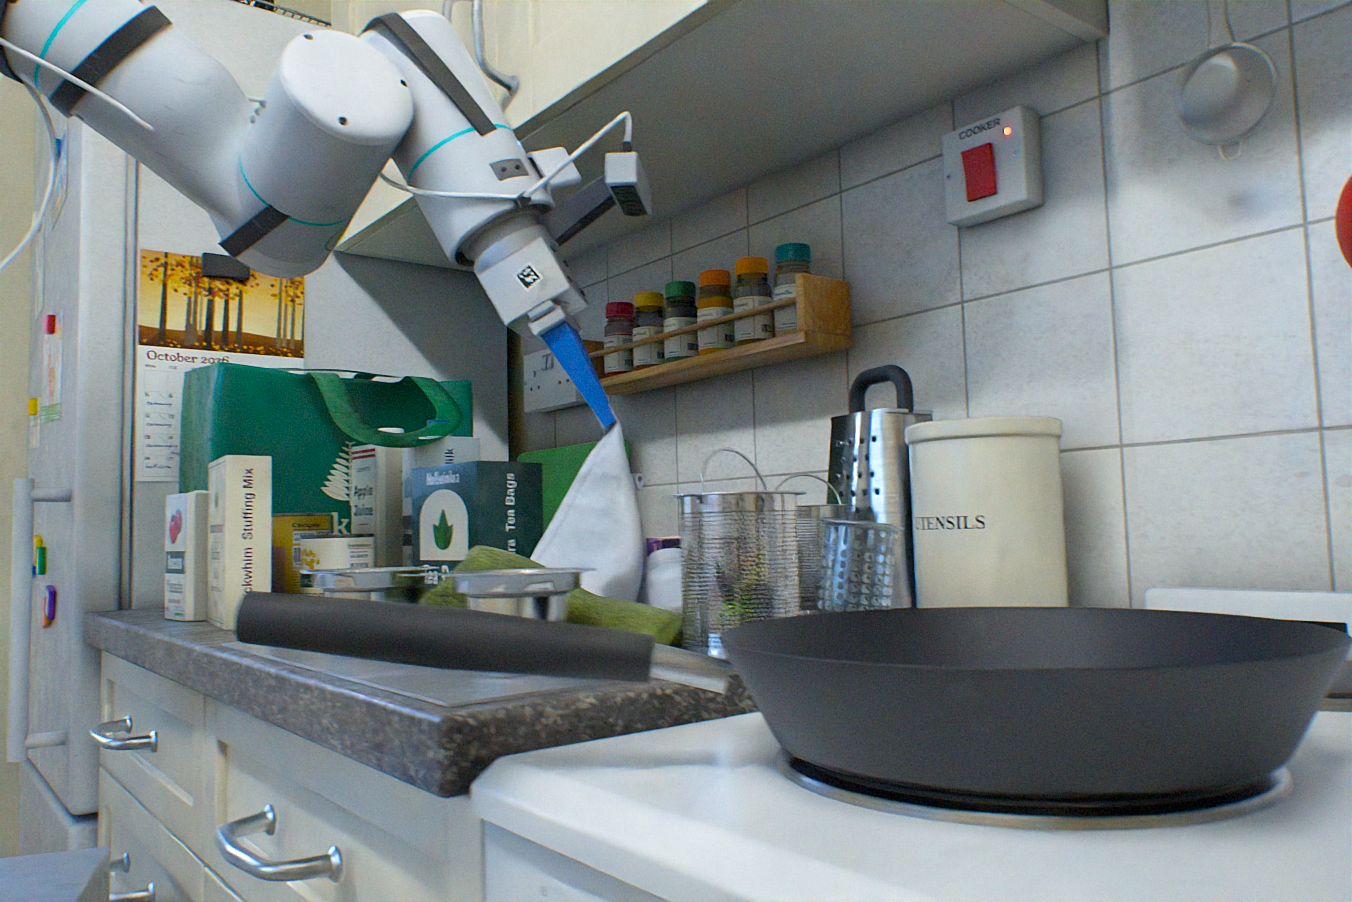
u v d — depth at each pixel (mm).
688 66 913
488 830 449
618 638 425
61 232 1436
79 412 1276
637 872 352
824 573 763
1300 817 337
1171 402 821
